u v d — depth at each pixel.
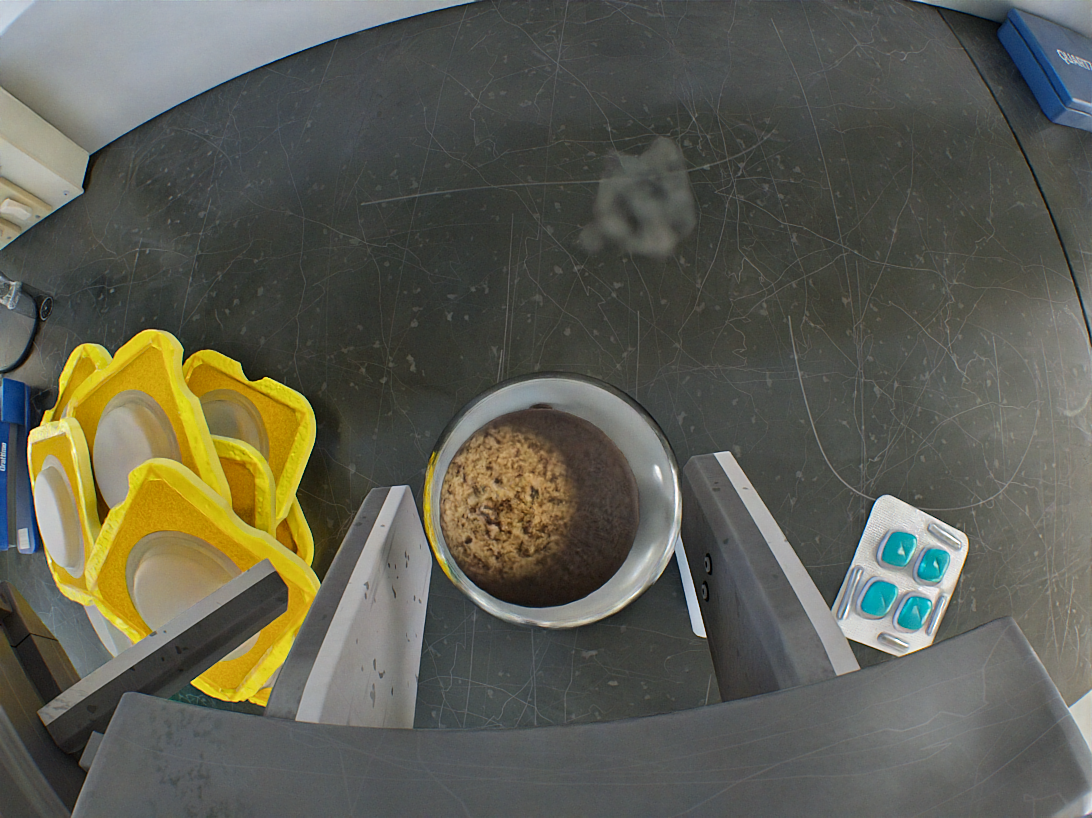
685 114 0.272
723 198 0.264
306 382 0.264
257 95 0.297
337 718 0.056
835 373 0.248
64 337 0.283
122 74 0.248
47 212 0.290
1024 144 0.259
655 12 0.286
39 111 0.232
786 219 0.260
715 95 0.273
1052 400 0.235
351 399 0.261
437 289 0.266
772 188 0.263
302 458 0.236
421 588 0.101
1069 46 0.229
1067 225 0.249
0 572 0.264
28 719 0.051
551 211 0.268
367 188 0.278
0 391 0.253
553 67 0.282
